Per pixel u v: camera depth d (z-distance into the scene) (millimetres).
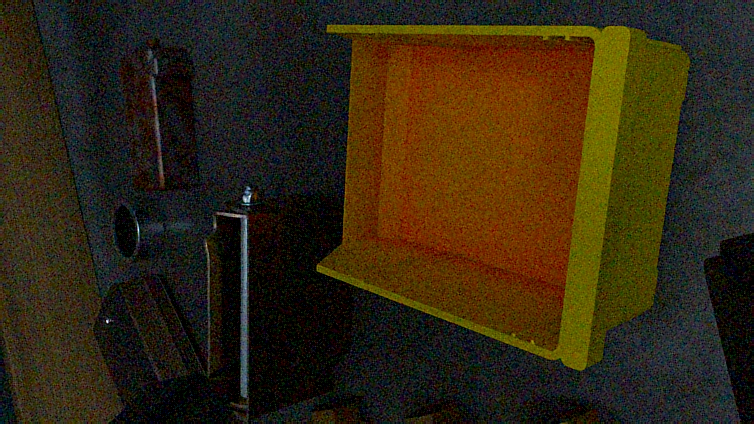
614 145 212
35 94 689
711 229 263
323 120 414
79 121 667
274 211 363
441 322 365
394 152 365
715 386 269
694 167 265
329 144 412
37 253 647
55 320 640
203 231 525
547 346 240
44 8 697
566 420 288
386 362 398
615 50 209
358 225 364
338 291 404
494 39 260
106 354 563
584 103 289
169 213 559
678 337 277
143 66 498
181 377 81
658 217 269
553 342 244
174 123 505
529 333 251
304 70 421
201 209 524
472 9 330
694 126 264
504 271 324
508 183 320
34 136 676
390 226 373
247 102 466
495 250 330
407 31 266
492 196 328
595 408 307
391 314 391
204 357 545
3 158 651
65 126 692
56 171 680
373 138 360
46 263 649
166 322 537
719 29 254
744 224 255
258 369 372
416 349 380
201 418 77
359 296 408
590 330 225
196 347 552
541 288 302
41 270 645
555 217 305
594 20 287
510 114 316
